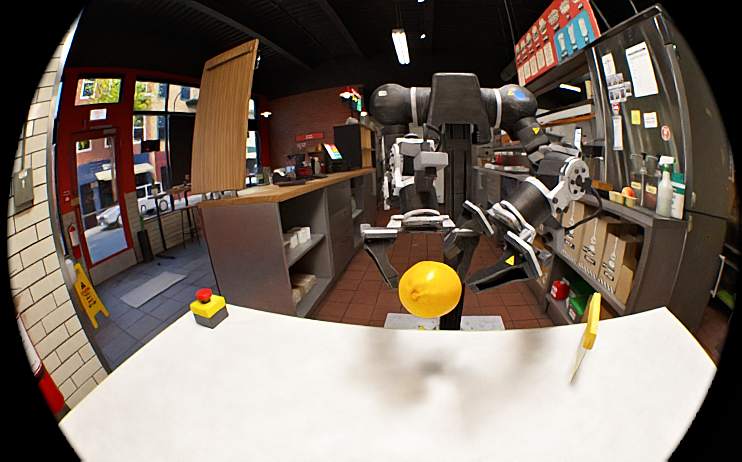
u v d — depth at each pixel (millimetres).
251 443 247
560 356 360
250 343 469
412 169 380
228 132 1260
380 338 492
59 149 1111
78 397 298
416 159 316
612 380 254
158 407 254
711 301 671
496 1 2698
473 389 341
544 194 259
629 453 107
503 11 2955
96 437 110
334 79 5785
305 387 367
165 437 203
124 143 2349
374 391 360
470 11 3215
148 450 163
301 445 258
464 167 571
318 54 5314
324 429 288
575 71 1440
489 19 3400
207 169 1316
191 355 405
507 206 281
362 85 5722
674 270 527
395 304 1911
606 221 988
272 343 475
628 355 285
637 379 222
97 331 1174
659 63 382
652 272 568
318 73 5795
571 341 388
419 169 327
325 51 5249
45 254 303
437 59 5192
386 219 4562
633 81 660
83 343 442
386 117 544
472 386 347
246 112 1231
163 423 227
